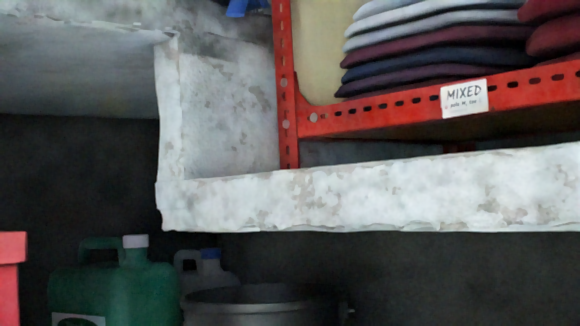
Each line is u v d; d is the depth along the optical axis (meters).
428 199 0.668
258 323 1.082
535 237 1.284
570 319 1.238
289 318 1.088
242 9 1.002
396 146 1.276
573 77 0.761
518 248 1.307
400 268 1.498
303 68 1.116
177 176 0.954
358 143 1.213
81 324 1.346
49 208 1.644
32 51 0.995
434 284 1.438
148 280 1.340
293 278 1.727
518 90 0.807
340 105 0.999
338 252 1.623
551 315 1.262
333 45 1.163
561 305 1.249
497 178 0.616
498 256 1.336
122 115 1.724
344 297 1.167
